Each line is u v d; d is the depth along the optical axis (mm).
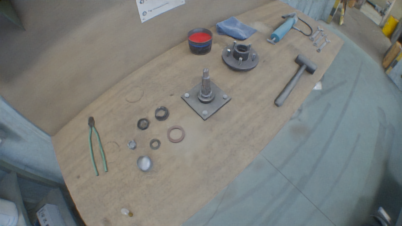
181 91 724
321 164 1423
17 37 269
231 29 887
